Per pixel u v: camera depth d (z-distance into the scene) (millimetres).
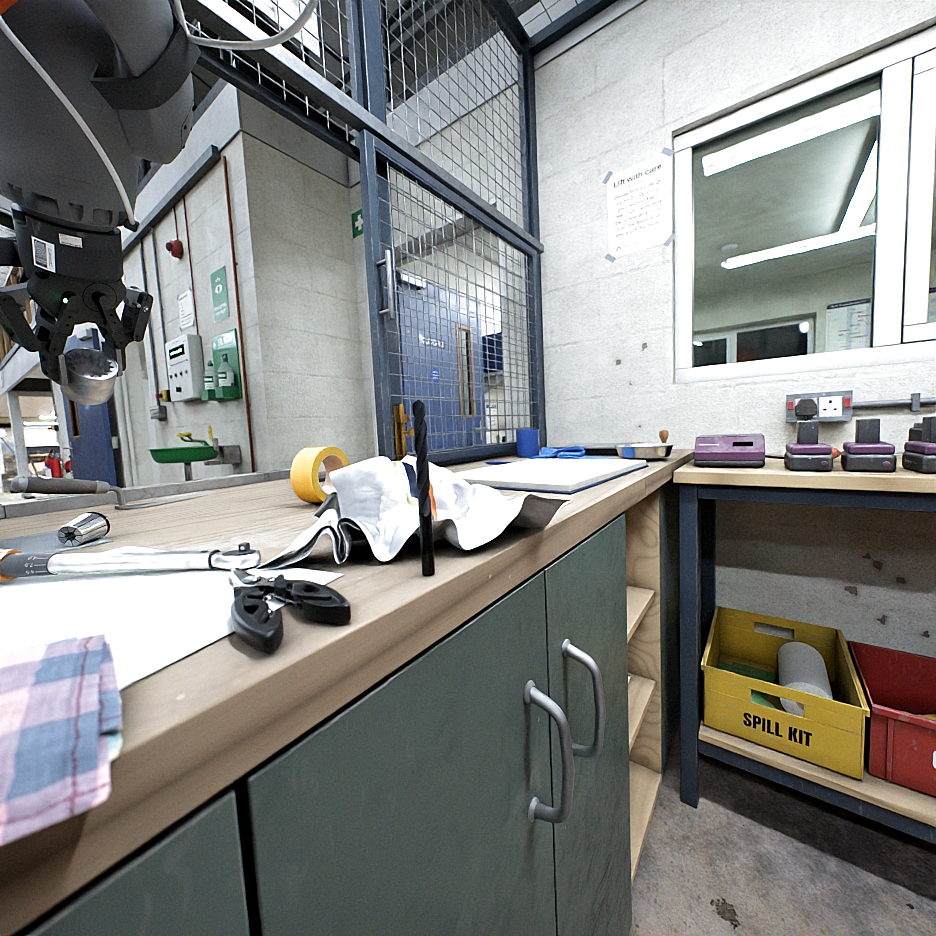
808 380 1202
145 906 152
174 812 158
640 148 1410
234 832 178
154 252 2567
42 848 129
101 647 192
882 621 1156
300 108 2086
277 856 194
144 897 152
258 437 2022
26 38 276
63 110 306
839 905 832
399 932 261
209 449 1977
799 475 844
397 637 254
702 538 1363
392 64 4611
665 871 910
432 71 1938
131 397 3542
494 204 1784
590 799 551
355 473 409
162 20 292
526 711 398
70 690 159
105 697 160
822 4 1109
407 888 266
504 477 740
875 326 1129
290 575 316
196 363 2291
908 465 826
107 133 329
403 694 261
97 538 461
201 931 168
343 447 2309
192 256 2279
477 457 1338
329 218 2219
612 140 1462
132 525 545
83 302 416
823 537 1216
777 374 1268
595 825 569
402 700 260
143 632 233
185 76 319
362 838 235
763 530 1303
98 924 142
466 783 318
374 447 2409
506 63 1664
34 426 18651
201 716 165
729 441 1015
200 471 2506
